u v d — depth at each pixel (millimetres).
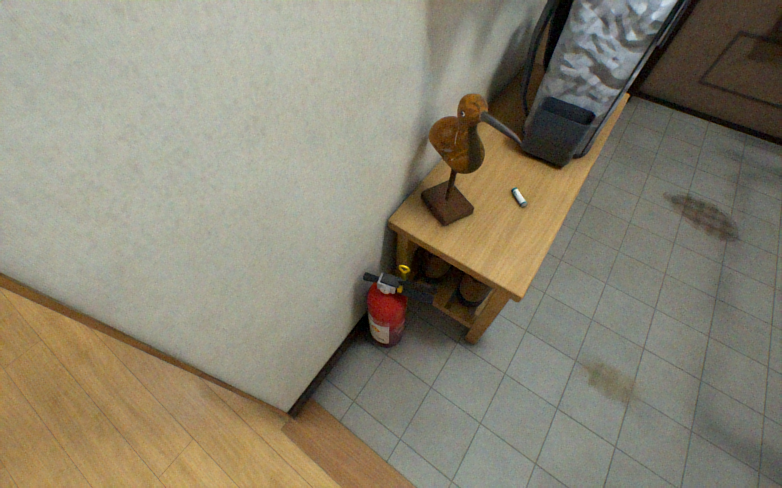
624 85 729
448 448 905
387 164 652
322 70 386
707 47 1520
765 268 1212
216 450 901
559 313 1116
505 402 968
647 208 1362
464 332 1079
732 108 1612
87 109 225
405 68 533
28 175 217
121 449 901
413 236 772
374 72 471
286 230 483
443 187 820
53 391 979
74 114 221
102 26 211
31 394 975
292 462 887
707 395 980
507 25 827
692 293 1157
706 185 1432
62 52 202
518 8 832
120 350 1044
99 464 883
